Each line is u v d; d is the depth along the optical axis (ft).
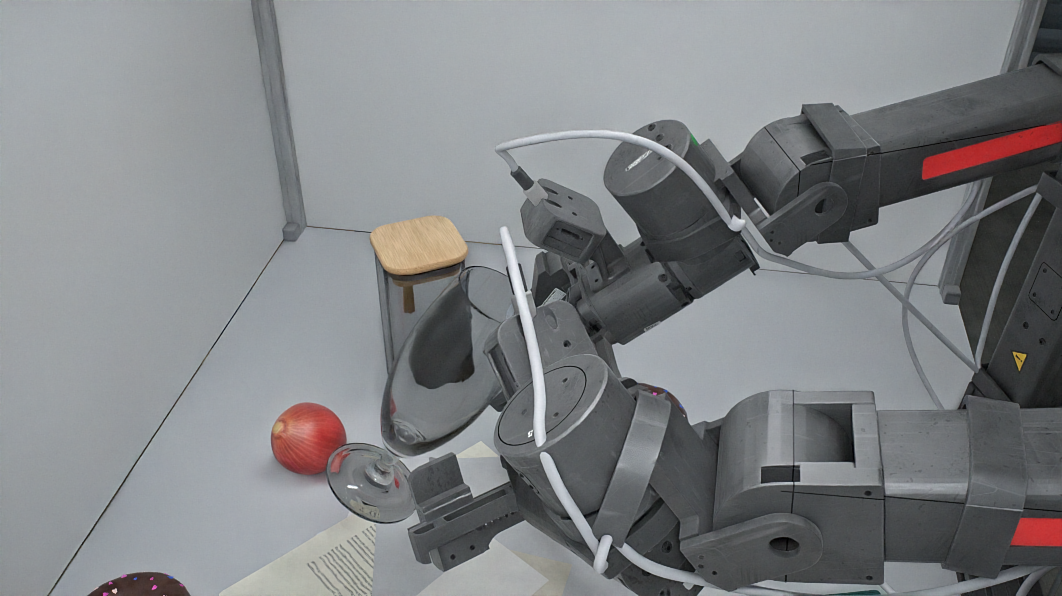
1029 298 2.613
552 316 1.730
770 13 3.691
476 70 4.008
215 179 3.776
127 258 3.219
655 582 1.552
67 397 2.968
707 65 3.844
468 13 3.876
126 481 3.332
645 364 3.823
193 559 3.078
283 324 4.007
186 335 3.670
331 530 3.166
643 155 2.088
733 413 1.545
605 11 3.785
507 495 1.819
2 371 2.662
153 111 3.287
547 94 4.019
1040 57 2.238
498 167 4.248
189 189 3.582
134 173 3.210
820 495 1.364
